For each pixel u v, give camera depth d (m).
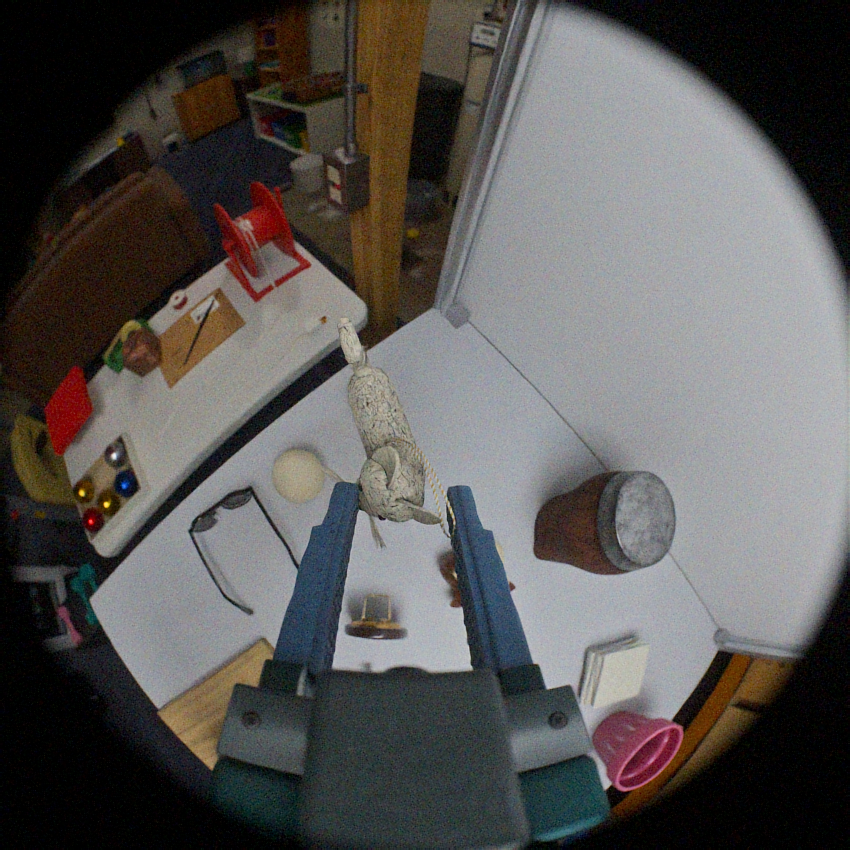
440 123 1.383
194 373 0.597
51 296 0.684
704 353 0.237
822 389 0.131
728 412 0.244
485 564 0.108
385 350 0.503
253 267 0.577
